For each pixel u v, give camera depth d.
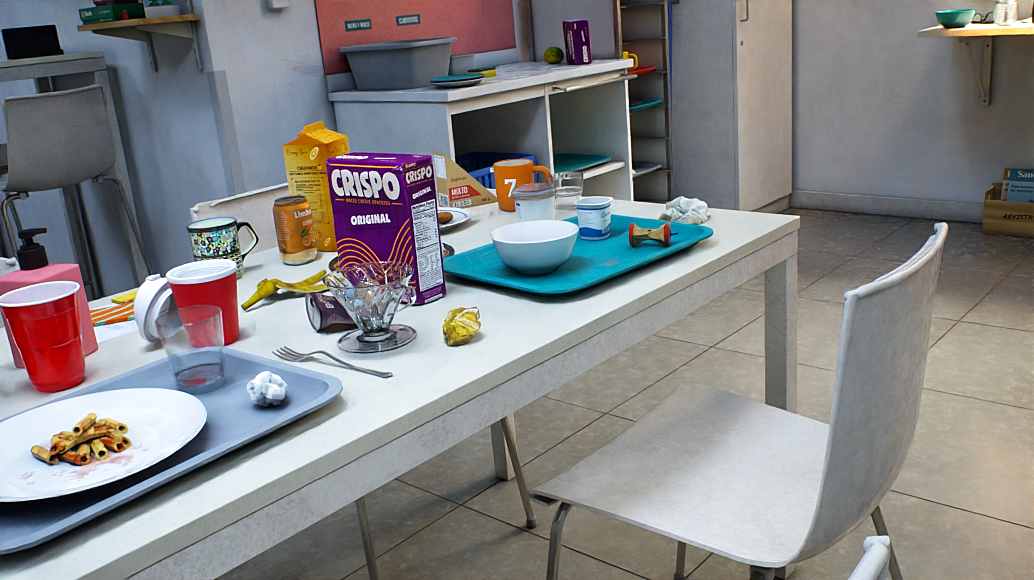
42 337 1.122
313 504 0.929
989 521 2.001
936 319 3.168
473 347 1.181
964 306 3.265
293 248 1.634
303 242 1.636
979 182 4.242
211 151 3.093
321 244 1.725
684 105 4.467
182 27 2.923
